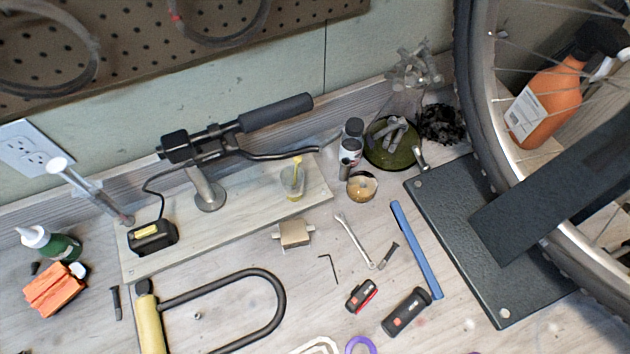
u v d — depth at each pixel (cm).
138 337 58.5
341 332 58.5
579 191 41.7
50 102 47.5
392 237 66.3
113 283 62.4
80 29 35.9
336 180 72.1
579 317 59.7
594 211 53.2
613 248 65.3
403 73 54.9
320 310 60.1
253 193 68.7
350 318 59.5
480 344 57.7
